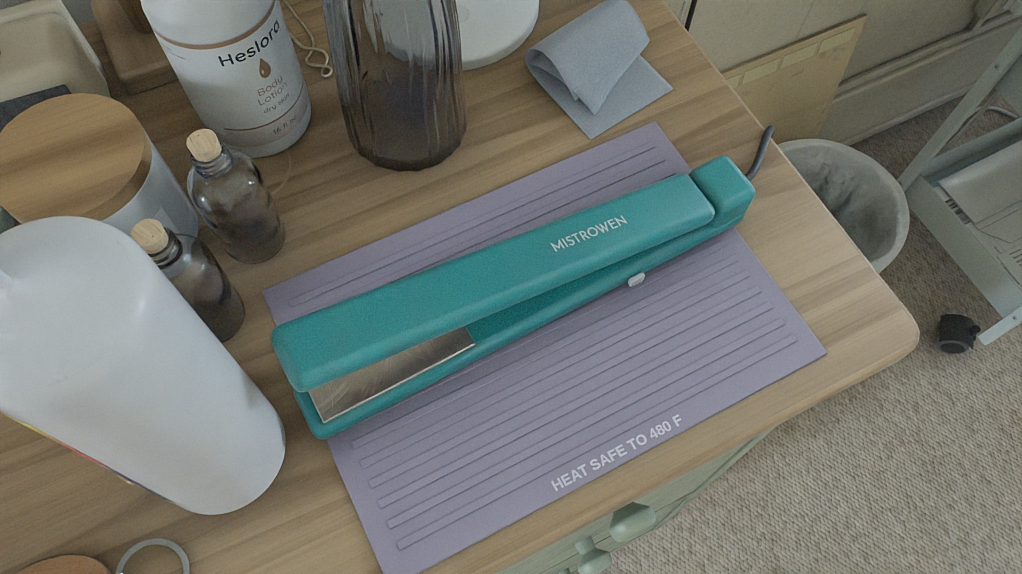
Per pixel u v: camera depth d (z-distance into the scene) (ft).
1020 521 4.032
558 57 1.701
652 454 1.430
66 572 1.301
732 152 1.726
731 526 3.999
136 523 1.363
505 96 1.784
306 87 1.698
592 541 2.386
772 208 1.664
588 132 1.735
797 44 3.702
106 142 1.355
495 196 1.656
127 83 1.727
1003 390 4.341
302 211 1.643
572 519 1.378
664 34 1.872
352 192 1.665
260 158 1.699
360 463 1.403
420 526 1.360
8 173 1.325
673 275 1.581
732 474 4.115
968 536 3.995
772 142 1.740
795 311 1.550
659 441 1.432
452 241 1.607
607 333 1.523
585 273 1.391
